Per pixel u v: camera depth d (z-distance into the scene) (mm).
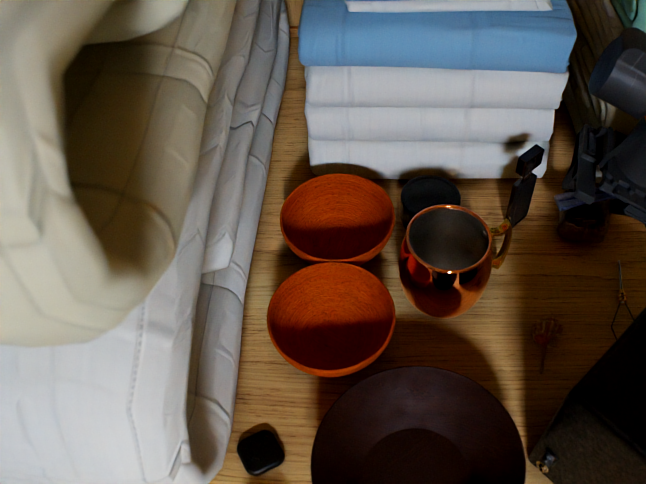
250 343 647
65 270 258
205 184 492
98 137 386
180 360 424
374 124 706
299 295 644
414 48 614
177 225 377
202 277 623
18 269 245
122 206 359
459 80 648
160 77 437
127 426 402
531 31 600
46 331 295
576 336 628
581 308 647
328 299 653
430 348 632
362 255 640
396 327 649
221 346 585
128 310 328
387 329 605
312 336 639
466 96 656
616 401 431
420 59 623
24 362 399
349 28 617
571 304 651
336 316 651
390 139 723
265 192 773
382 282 684
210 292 615
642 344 457
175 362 421
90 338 336
